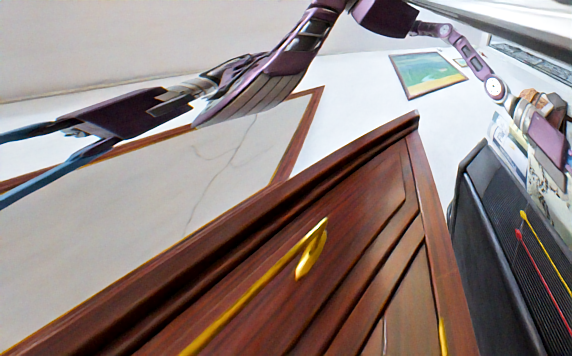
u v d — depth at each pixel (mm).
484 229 397
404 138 361
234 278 231
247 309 217
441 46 2353
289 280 226
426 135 794
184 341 210
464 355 221
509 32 174
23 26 878
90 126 420
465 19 258
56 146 734
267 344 207
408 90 1061
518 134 762
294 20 1193
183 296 223
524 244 398
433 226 269
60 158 702
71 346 208
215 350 207
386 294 228
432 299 232
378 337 214
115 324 213
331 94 924
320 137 711
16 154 724
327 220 238
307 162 639
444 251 257
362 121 794
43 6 881
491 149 555
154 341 214
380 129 348
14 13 869
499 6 153
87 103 872
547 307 358
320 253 236
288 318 213
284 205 260
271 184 578
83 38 916
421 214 275
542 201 566
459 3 199
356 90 982
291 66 384
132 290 221
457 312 233
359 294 226
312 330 212
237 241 242
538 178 591
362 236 247
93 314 216
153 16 960
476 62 431
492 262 379
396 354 211
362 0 544
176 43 998
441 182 650
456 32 559
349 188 279
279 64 374
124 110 427
